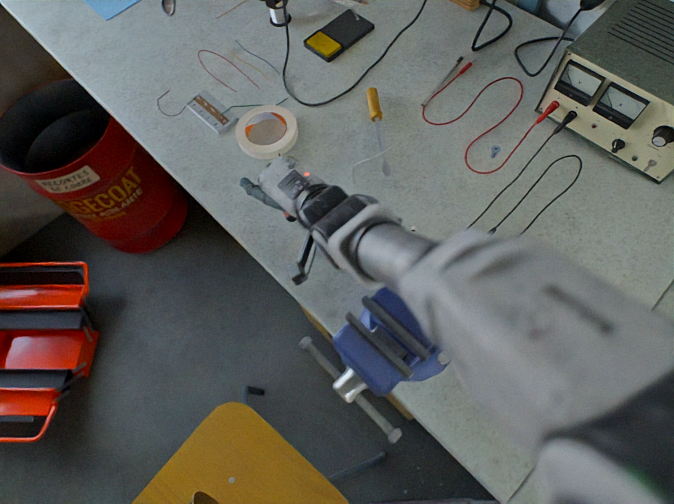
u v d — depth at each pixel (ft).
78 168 4.091
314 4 3.140
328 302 2.152
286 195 1.865
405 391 1.947
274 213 2.396
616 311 0.606
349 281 2.194
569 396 0.526
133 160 4.628
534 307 0.645
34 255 5.775
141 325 5.255
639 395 0.494
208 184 2.509
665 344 0.549
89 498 4.470
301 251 1.770
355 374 1.714
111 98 2.858
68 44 3.119
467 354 0.707
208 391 4.865
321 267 2.237
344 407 4.701
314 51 2.887
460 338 0.706
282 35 3.018
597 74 2.115
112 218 4.862
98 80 2.939
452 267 0.760
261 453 2.805
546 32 2.868
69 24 3.215
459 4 3.026
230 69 2.906
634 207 2.272
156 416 4.783
